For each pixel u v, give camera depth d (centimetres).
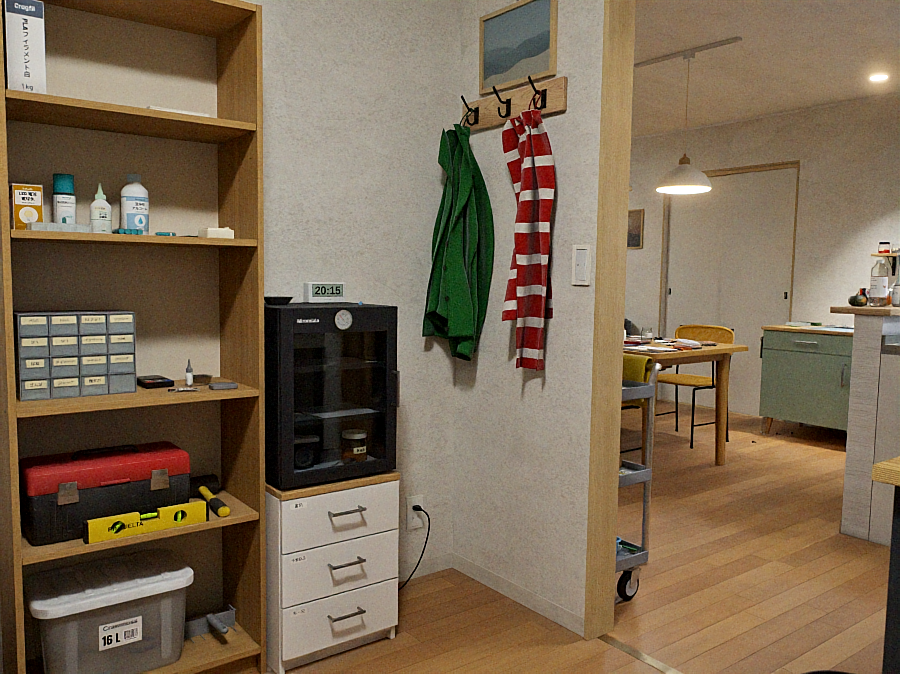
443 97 265.3
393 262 258.1
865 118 527.0
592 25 218.8
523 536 251.9
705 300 641.3
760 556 300.9
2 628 192.1
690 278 652.4
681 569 286.2
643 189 682.5
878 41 402.0
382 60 249.2
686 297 656.4
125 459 187.8
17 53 164.5
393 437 221.9
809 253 562.7
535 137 228.4
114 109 173.7
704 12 362.1
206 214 217.1
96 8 191.4
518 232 232.8
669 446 493.6
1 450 178.0
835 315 549.2
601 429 224.9
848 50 418.6
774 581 276.2
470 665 213.7
